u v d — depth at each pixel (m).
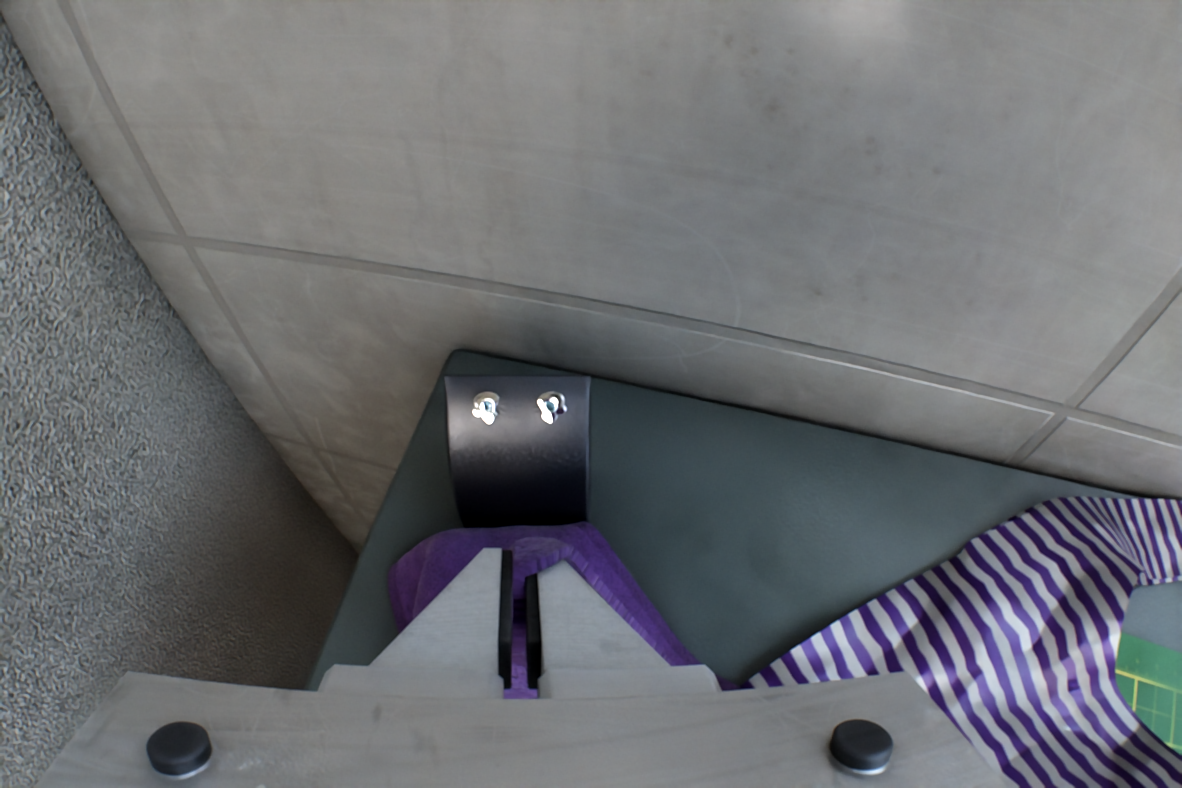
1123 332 0.190
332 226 0.268
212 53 0.202
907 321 0.223
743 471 0.270
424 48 0.186
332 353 0.357
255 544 0.512
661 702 0.063
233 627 0.495
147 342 0.354
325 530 0.632
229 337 0.376
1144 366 0.198
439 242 0.260
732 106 0.177
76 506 0.317
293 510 0.565
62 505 0.306
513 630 0.111
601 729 0.058
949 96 0.151
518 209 0.234
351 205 0.254
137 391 0.353
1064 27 0.123
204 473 0.432
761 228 0.211
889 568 0.243
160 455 0.383
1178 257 0.158
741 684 0.221
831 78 0.160
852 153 0.177
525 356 0.309
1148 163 0.140
